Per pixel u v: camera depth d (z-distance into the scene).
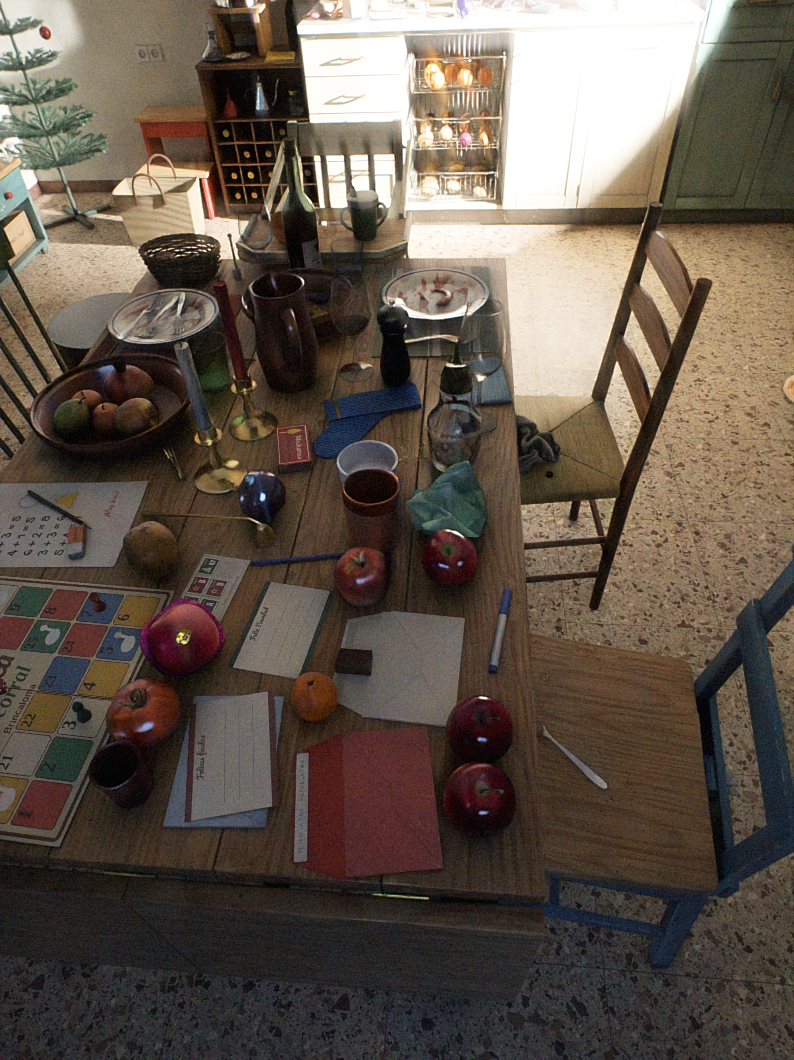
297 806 0.767
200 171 3.674
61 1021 1.266
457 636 0.913
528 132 3.233
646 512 2.105
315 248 1.553
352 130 1.935
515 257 3.338
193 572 1.018
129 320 1.502
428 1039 1.223
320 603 0.966
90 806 0.779
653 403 1.373
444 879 0.710
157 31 3.563
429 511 1.022
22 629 0.955
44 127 3.571
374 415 1.258
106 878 0.752
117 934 0.857
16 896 0.763
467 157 3.859
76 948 0.940
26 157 3.694
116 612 0.969
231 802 0.769
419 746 0.808
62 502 1.136
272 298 1.186
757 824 1.454
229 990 1.288
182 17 3.510
